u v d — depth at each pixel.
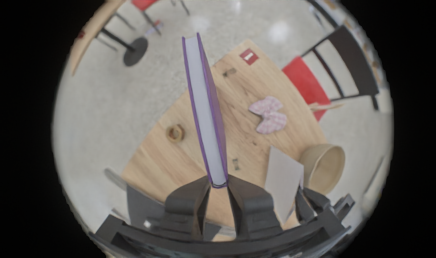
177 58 0.996
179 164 0.326
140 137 1.082
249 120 0.310
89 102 1.053
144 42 0.956
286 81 0.297
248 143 0.316
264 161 0.321
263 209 0.058
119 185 0.314
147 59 0.996
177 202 0.058
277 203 0.226
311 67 0.972
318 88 0.545
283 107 0.305
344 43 0.232
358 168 1.086
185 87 1.026
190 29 0.958
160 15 0.927
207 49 0.984
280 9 0.892
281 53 0.970
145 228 0.316
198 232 0.060
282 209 0.197
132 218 0.323
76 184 1.288
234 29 0.954
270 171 0.300
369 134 1.021
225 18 0.938
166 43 0.977
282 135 0.312
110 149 1.111
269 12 0.908
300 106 0.303
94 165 1.158
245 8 0.912
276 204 0.230
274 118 0.297
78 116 1.082
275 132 0.312
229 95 0.305
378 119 0.979
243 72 0.298
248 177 0.326
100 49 0.961
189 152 0.322
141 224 0.324
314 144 0.313
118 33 0.940
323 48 0.931
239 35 0.961
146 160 0.328
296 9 0.874
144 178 0.335
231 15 0.931
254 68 0.296
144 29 0.949
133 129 1.075
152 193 0.341
